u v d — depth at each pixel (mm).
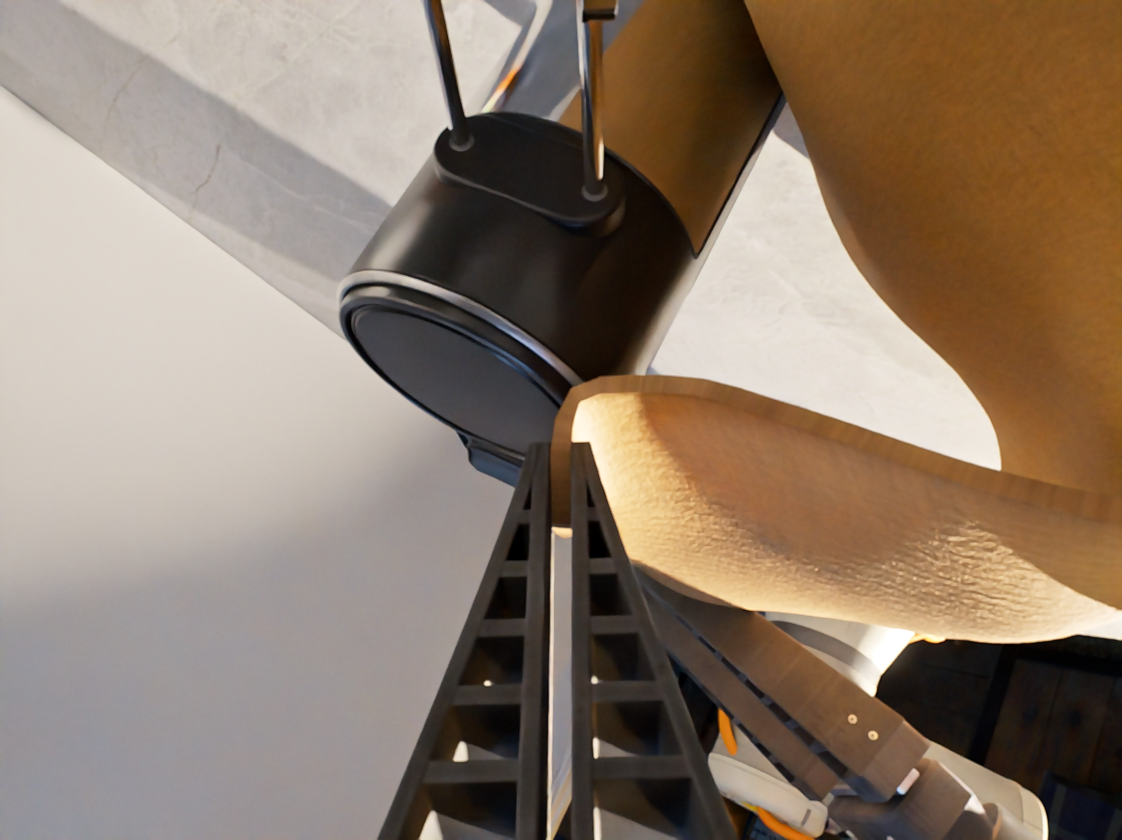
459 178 236
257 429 825
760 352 535
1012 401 314
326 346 865
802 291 464
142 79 606
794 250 439
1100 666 2537
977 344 296
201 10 501
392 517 891
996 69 188
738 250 460
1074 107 178
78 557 740
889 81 215
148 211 786
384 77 475
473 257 226
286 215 687
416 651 896
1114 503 127
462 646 144
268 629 820
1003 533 147
